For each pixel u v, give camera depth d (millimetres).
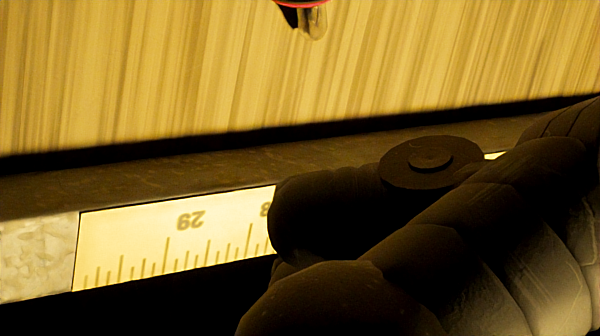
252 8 281
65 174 265
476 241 90
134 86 270
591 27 370
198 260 280
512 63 354
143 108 275
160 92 276
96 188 261
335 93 313
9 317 1300
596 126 95
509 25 344
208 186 274
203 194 271
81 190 259
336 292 87
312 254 140
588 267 92
